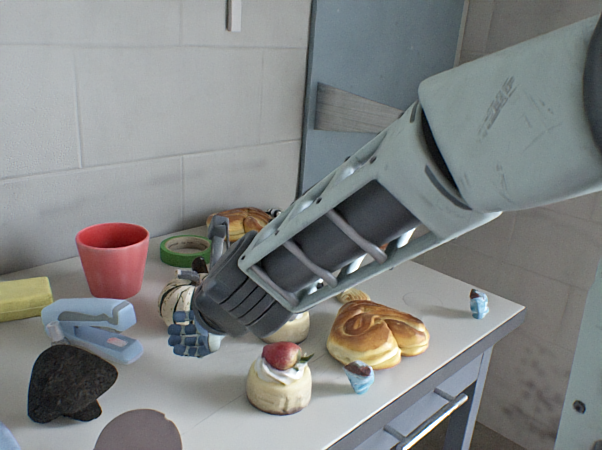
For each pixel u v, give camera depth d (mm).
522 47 254
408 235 403
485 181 276
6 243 915
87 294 879
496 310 928
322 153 1378
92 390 579
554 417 1763
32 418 578
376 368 729
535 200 262
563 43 236
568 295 1650
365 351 723
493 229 1771
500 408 1896
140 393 667
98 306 709
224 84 1126
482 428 1941
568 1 1477
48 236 962
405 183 318
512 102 257
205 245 1055
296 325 773
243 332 569
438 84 290
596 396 244
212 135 1144
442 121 288
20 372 687
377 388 708
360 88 1405
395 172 317
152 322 815
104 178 1003
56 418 617
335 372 733
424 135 301
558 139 243
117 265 831
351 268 443
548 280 1682
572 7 1474
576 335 1658
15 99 857
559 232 1628
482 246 1811
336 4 1254
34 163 908
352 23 1311
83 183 978
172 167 1098
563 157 243
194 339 712
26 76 858
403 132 313
